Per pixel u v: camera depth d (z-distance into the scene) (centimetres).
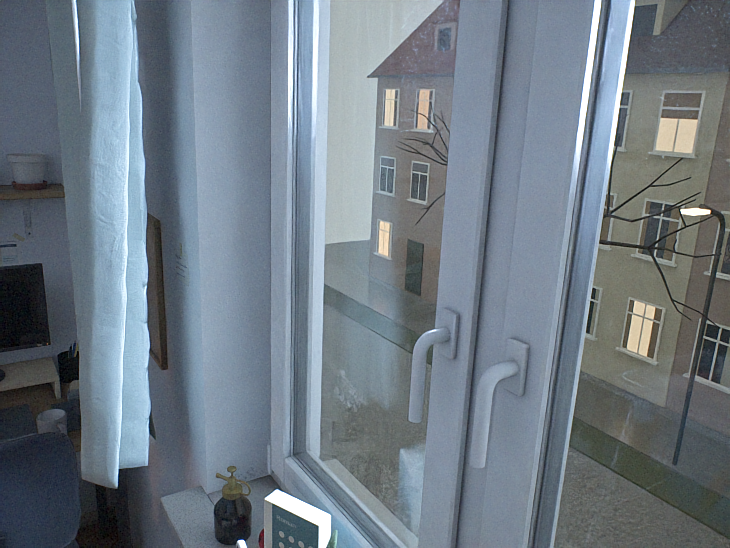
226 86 122.4
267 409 147.3
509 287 73.6
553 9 63.7
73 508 161.3
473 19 73.5
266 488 146.9
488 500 81.3
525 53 69.9
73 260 131.9
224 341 136.5
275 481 149.7
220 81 121.5
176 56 125.8
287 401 135.5
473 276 79.0
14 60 208.1
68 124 123.4
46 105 216.5
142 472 209.1
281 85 118.4
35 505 154.4
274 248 130.0
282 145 121.0
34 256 226.6
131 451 140.4
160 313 156.9
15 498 150.6
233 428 143.5
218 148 124.7
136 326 133.9
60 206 227.1
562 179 65.3
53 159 221.9
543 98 66.1
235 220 130.7
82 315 126.0
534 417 72.6
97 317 125.9
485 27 72.0
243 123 126.2
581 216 66.6
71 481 158.6
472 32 73.9
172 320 152.7
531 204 69.3
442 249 83.3
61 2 116.5
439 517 91.1
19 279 207.0
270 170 131.6
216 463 143.4
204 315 132.3
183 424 155.3
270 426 148.6
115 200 120.4
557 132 65.1
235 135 126.0
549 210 67.2
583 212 66.7
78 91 120.9
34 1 206.9
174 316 150.6
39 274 209.8
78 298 134.2
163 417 173.2
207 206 126.6
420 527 95.6
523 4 69.3
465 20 74.7
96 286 124.5
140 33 147.0
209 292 131.6
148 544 215.2
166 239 148.7
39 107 215.5
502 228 76.1
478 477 85.4
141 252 130.1
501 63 72.2
